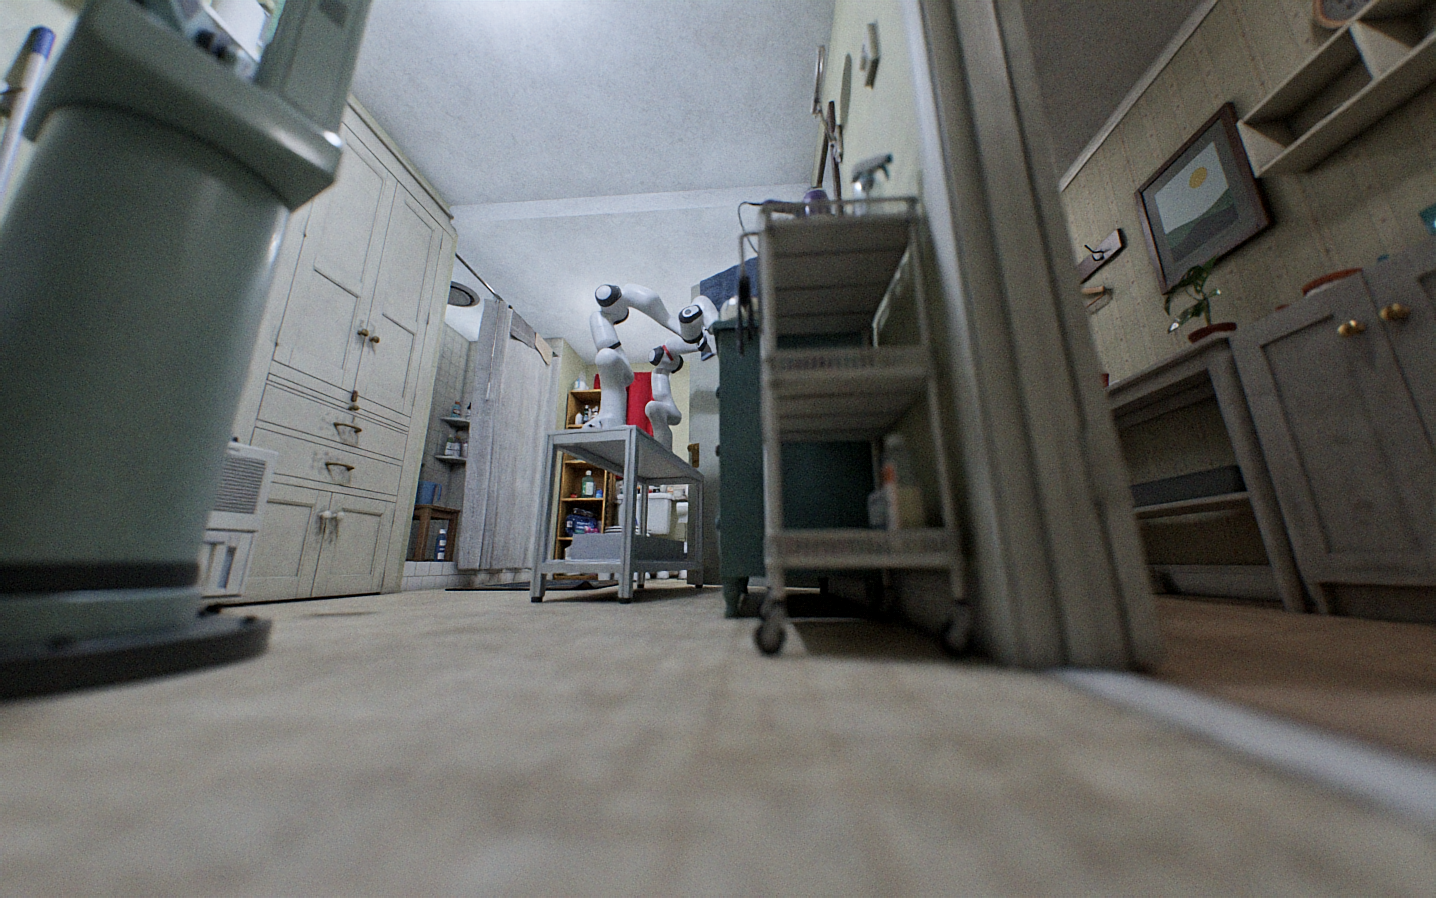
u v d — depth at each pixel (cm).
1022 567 61.2
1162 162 193.1
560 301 368.6
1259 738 34.6
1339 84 134.3
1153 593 190.5
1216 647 73.7
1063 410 66.0
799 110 213.9
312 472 180.8
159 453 64.3
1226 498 138.5
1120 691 47.3
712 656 68.2
